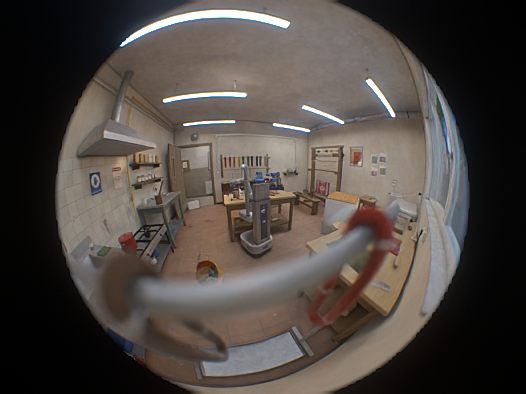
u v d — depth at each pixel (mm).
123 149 750
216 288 58
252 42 659
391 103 1067
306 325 687
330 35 347
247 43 671
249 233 2027
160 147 2294
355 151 2867
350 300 117
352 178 3156
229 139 3845
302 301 985
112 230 699
